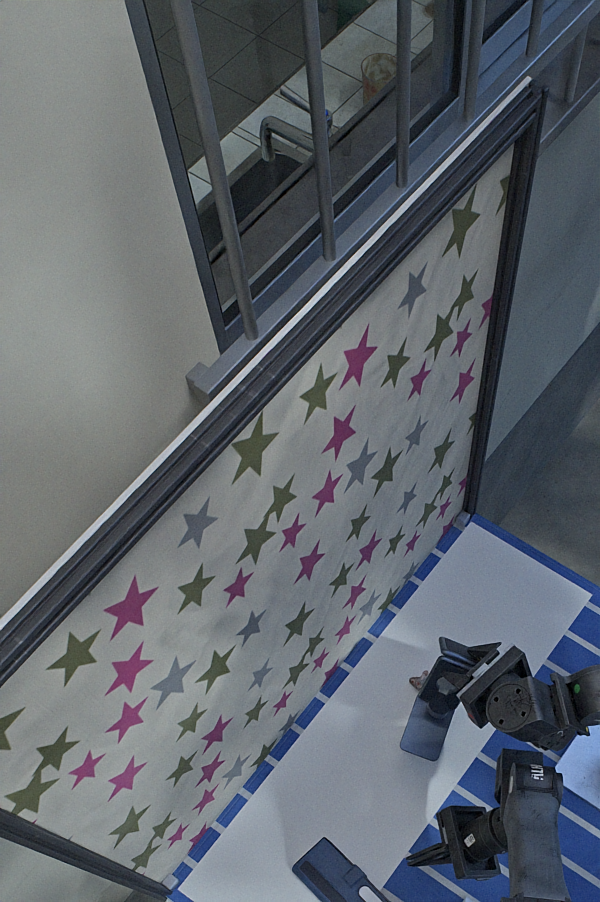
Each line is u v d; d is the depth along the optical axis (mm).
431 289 808
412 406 937
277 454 739
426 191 691
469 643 1304
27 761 683
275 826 1206
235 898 1172
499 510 2284
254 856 1191
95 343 703
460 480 1262
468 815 1075
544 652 1301
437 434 1059
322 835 1203
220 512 714
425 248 750
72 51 541
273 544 839
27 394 673
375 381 821
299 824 1207
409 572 1318
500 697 883
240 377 627
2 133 533
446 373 966
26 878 1176
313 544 926
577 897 1183
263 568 852
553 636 1310
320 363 711
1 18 493
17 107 532
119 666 720
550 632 1312
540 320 1655
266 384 626
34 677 623
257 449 705
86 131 582
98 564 578
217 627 841
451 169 699
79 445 758
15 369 649
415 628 1311
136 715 801
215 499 695
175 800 1024
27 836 727
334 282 659
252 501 750
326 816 1212
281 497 794
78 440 753
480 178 762
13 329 626
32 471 728
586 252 1651
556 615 1322
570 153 1305
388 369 830
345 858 1172
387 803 1220
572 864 1198
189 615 775
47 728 679
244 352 835
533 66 982
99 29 547
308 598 1009
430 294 812
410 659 1294
